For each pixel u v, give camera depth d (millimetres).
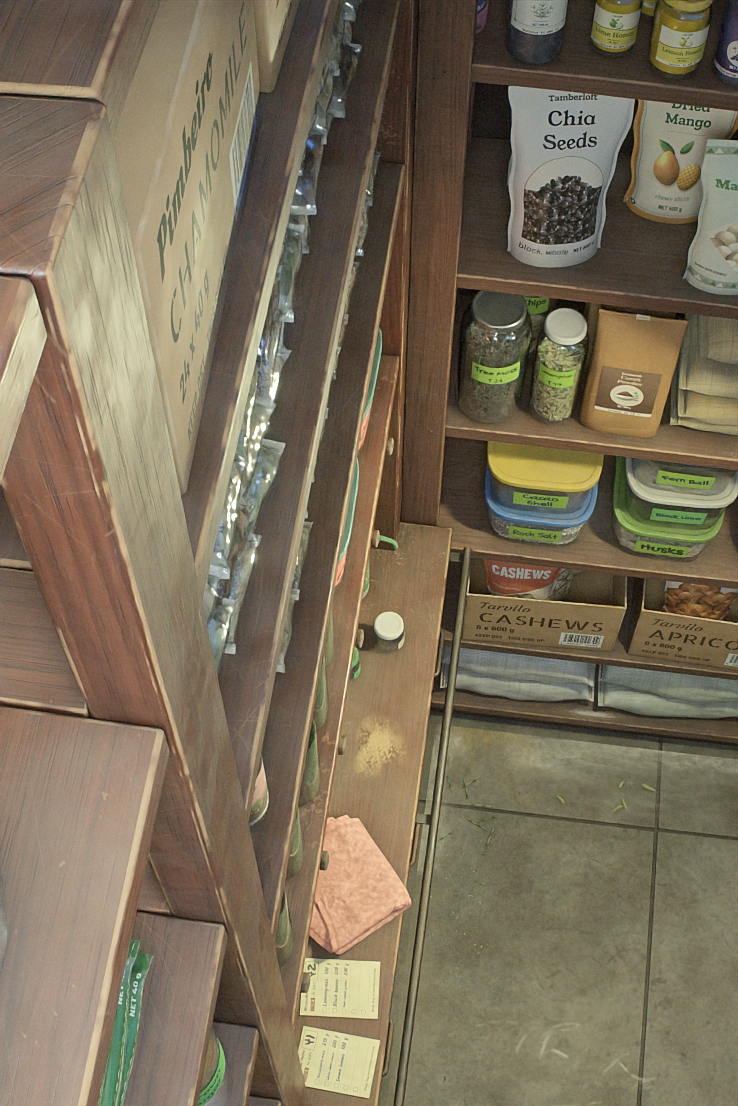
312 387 1281
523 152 2014
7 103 483
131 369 567
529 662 3292
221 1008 1294
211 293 827
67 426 516
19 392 445
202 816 863
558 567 2860
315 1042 2285
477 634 3163
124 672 690
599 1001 3204
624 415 2449
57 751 731
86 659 684
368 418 2142
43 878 698
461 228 2223
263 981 1304
